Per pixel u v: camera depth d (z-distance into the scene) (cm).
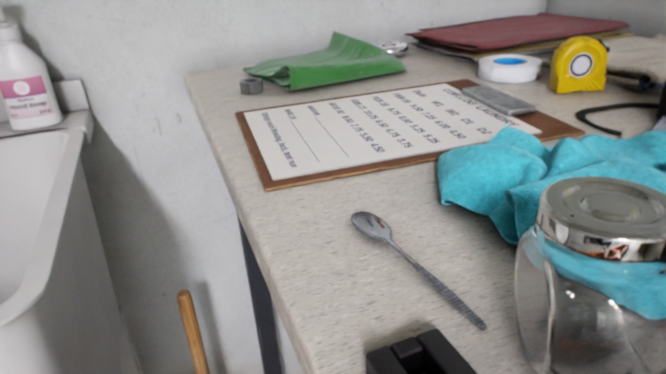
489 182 36.2
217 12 83.5
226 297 108.1
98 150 86.2
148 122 87.1
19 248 76.9
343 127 53.5
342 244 34.1
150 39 81.7
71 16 76.6
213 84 75.2
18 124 73.2
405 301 28.4
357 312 27.9
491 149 37.3
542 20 90.4
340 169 44.3
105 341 66.0
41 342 40.4
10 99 71.4
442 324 26.6
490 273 30.2
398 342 23.5
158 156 90.2
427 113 55.8
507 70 65.3
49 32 76.5
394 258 32.2
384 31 95.0
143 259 97.7
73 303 52.0
